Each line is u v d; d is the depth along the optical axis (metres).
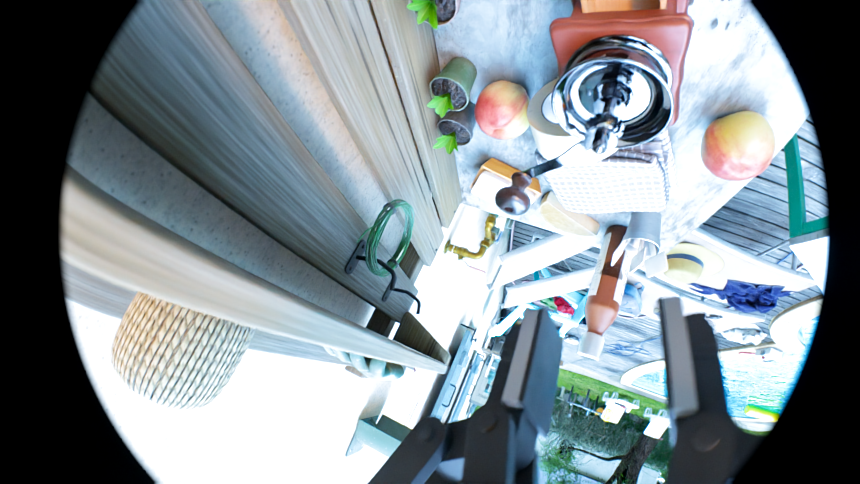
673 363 0.075
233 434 0.436
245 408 0.448
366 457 1.101
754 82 0.307
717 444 0.055
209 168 0.217
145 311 0.162
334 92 0.312
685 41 0.227
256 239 0.384
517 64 0.433
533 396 0.093
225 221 0.336
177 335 0.163
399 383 1.185
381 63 0.357
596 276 0.635
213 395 0.184
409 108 0.462
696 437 0.058
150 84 0.163
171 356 0.161
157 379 0.155
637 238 0.549
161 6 0.149
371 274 0.503
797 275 1.287
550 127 0.375
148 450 0.299
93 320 0.228
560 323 5.102
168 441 0.327
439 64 0.489
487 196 0.690
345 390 0.761
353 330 0.225
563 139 0.364
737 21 0.265
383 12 0.334
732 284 1.576
